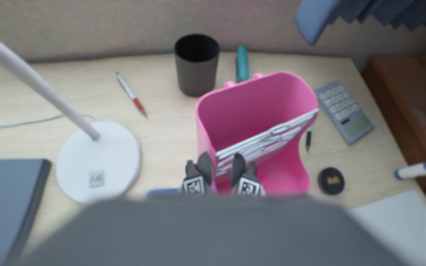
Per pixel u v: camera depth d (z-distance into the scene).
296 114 0.261
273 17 0.401
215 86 0.416
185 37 0.341
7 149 0.305
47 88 0.193
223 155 0.192
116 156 0.310
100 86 0.388
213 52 0.367
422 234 0.312
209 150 0.189
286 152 0.316
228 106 0.243
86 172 0.292
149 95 0.389
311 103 0.228
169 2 0.343
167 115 0.373
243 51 0.411
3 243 0.228
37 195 0.268
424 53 0.555
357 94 0.458
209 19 0.391
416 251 0.298
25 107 0.346
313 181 0.343
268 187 0.325
